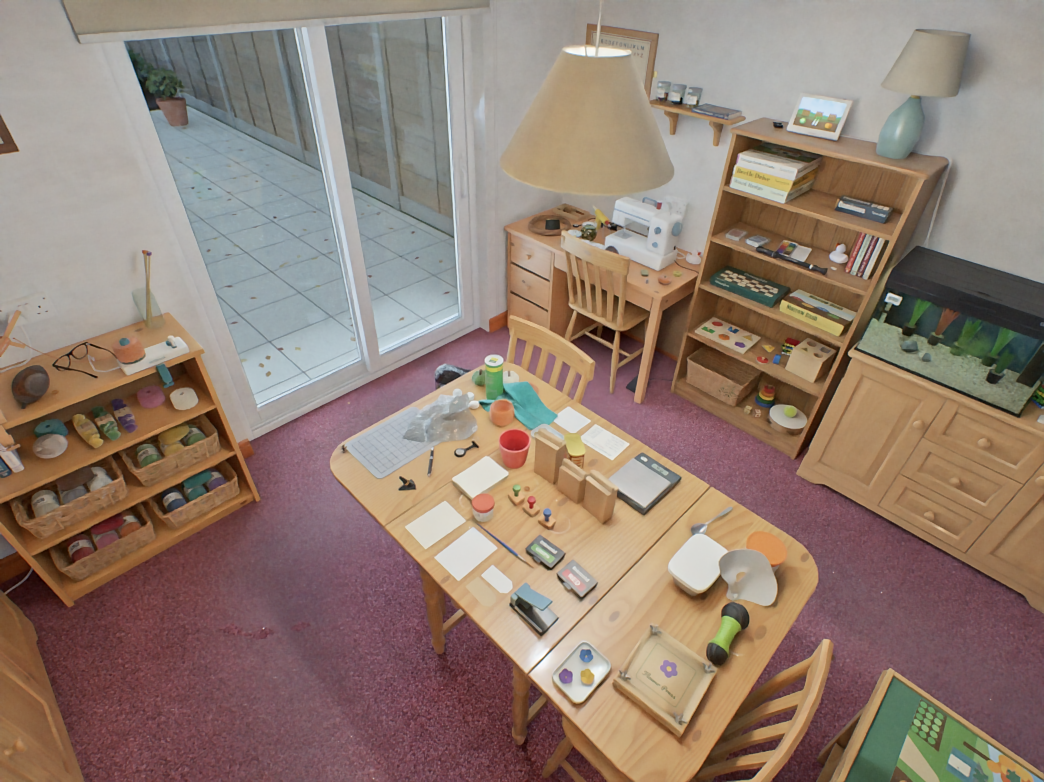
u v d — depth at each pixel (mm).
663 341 3613
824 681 1215
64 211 1905
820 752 1896
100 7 1725
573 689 1324
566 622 1455
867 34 2237
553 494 1785
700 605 1504
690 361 3201
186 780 1790
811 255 2626
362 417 3133
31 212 1845
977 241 2276
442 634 2050
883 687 1523
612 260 2819
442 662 2102
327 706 1972
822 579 2424
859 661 2152
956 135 2179
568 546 1636
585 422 2051
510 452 1795
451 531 1664
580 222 3493
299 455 2896
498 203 3342
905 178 2329
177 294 2286
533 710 1858
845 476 2700
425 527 1671
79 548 2269
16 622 2017
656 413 3234
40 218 1868
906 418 2382
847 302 2709
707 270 2909
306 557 2432
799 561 1621
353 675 2056
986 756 1406
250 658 2092
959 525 2419
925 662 2157
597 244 3099
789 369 2849
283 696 1993
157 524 2472
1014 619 2306
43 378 1815
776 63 2509
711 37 2653
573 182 971
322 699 1989
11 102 1696
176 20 1869
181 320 2344
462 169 3125
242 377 2837
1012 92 2018
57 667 2046
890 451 2495
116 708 1947
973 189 2214
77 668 2046
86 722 1910
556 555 1591
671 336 3549
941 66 1922
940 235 2356
